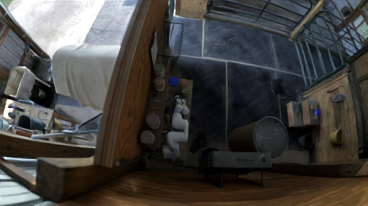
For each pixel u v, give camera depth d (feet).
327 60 11.911
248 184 3.613
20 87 6.186
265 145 5.942
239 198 2.358
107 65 3.359
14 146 2.038
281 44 11.701
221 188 3.177
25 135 3.954
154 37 4.097
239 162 3.444
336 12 13.368
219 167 3.554
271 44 11.558
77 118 8.619
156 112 4.542
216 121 9.181
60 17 11.260
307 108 8.470
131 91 2.869
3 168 1.365
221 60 10.590
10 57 6.338
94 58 3.399
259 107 9.662
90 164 2.007
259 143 5.957
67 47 3.617
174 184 3.319
